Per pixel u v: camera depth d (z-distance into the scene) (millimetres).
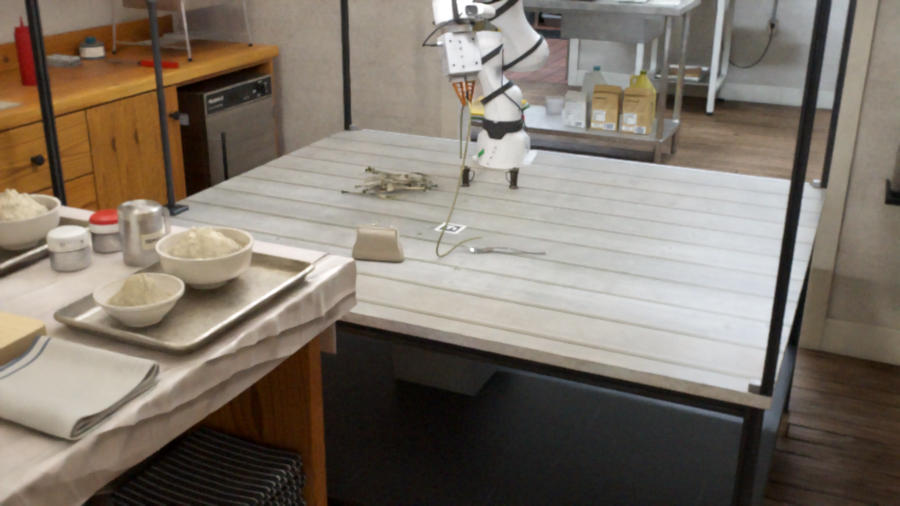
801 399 2986
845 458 2680
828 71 6805
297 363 1606
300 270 1507
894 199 2830
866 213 3096
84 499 1075
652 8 4932
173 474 1596
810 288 3237
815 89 1394
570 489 2148
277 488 1587
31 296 1432
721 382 1626
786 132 6212
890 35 2898
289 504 1644
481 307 1905
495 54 2726
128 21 3671
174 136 3240
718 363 1690
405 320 1846
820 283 3217
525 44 2692
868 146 3027
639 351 1731
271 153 3818
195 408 1238
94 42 3394
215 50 3604
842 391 3035
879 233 3100
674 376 1644
